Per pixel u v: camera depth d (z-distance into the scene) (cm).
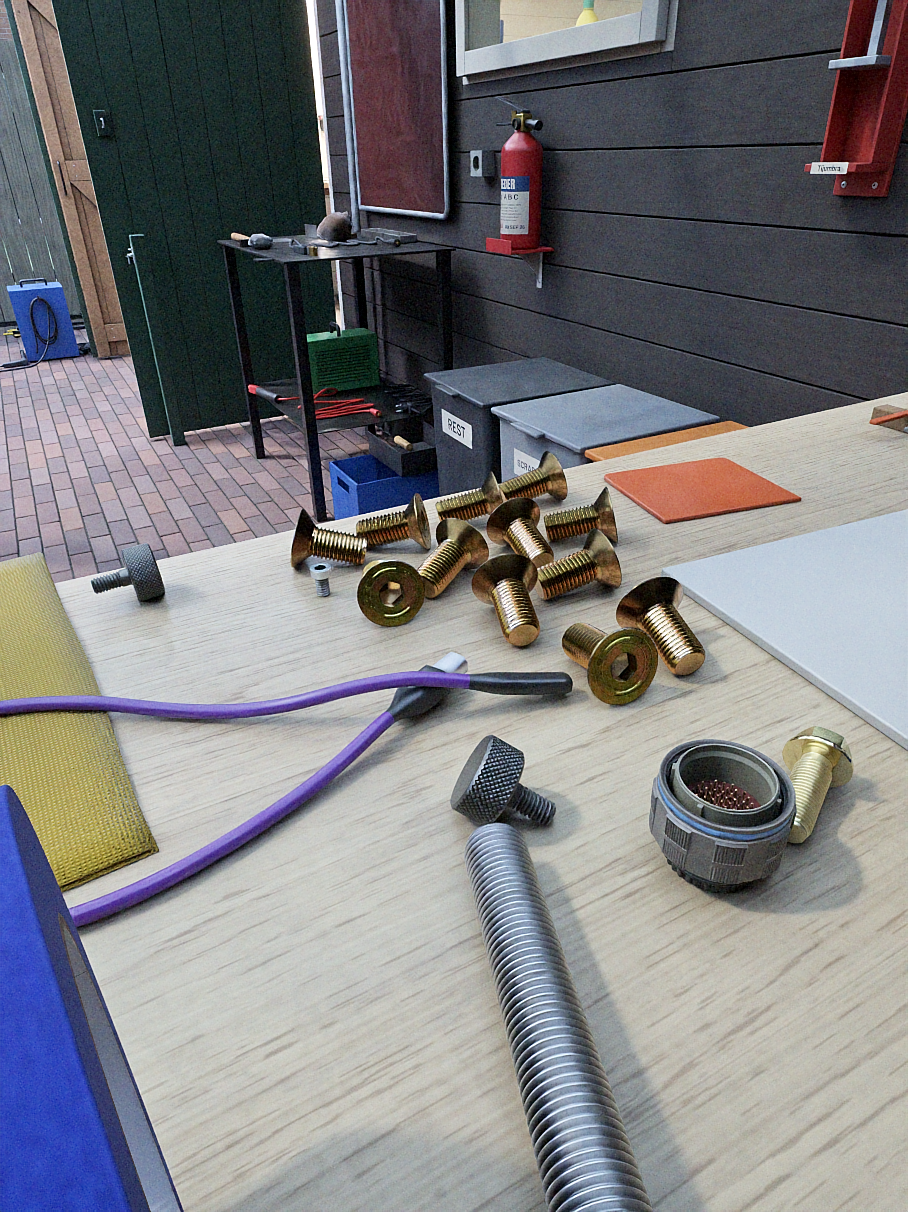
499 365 210.6
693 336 173.7
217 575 38.4
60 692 29.8
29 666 31.4
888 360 135.5
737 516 43.2
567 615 34.4
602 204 188.7
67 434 355.0
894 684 28.7
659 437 155.4
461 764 26.2
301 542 37.4
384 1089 17.1
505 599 32.3
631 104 172.4
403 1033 18.2
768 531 41.4
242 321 293.8
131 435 351.3
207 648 32.7
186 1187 15.6
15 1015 5.8
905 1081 17.0
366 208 297.1
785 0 135.4
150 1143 12.7
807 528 41.6
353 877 22.2
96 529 262.4
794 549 38.4
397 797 24.9
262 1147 16.2
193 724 28.3
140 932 20.7
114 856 22.7
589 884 21.8
